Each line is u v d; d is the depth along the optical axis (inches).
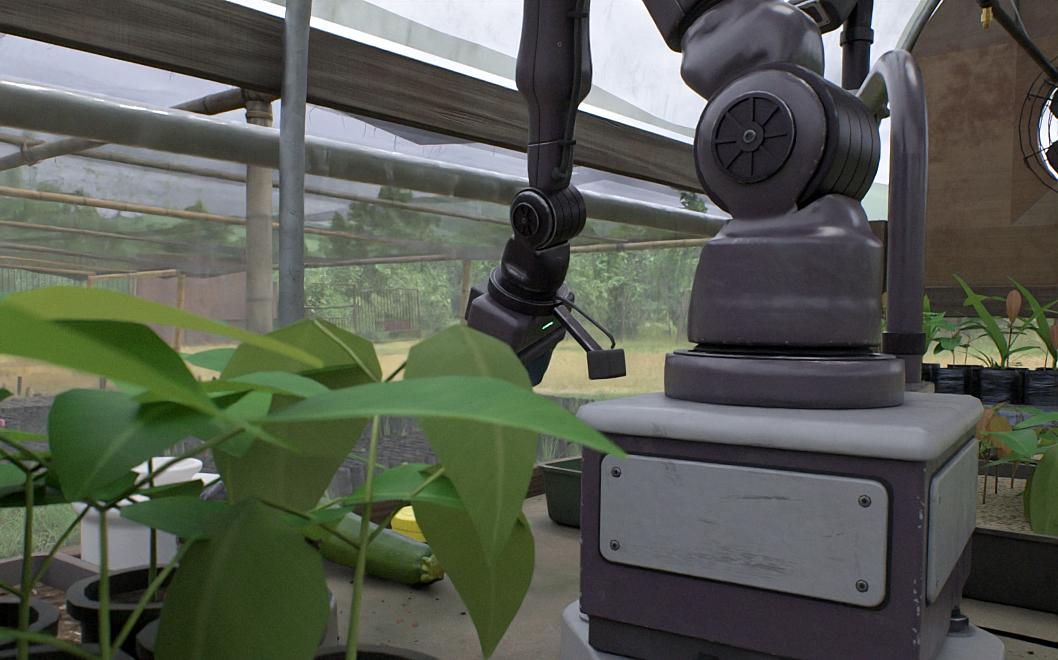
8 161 196.07
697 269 19.11
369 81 40.83
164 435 6.20
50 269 561.01
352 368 10.05
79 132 33.14
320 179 227.73
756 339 17.80
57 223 334.66
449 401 5.67
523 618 25.92
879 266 18.34
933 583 14.96
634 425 17.00
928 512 14.87
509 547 8.78
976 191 77.78
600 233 325.57
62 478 5.76
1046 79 71.52
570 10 25.33
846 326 17.68
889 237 25.90
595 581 17.72
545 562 31.89
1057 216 73.83
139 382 3.55
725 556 16.15
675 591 16.82
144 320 5.50
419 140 156.97
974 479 20.06
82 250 406.03
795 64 17.98
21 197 271.25
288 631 6.19
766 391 17.27
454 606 26.77
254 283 132.61
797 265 17.53
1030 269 75.21
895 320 25.66
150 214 317.74
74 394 6.78
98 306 5.12
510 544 8.77
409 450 214.11
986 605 27.26
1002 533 26.81
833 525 15.12
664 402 18.12
